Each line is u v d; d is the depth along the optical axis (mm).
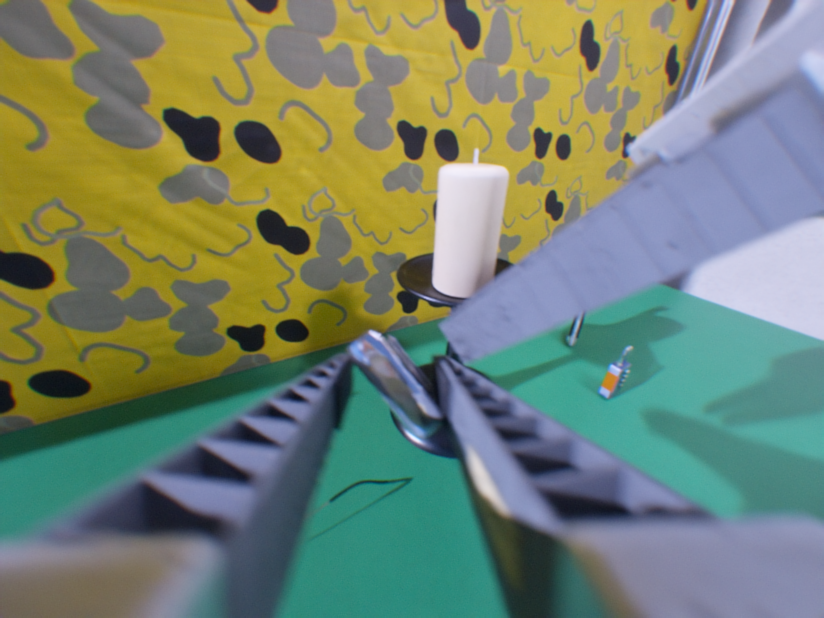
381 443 334
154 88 283
